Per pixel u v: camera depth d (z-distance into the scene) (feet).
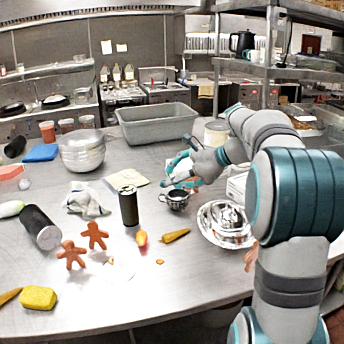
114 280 2.583
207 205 3.481
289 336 0.721
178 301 2.353
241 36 5.874
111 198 3.916
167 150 5.405
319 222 0.707
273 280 0.763
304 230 0.725
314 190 0.698
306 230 0.725
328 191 0.693
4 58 11.252
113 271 2.690
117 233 3.230
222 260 2.796
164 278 2.606
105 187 4.194
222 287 2.475
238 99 13.205
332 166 0.722
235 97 13.405
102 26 11.975
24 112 10.958
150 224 3.377
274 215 0.723
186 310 2.286
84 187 3.472
